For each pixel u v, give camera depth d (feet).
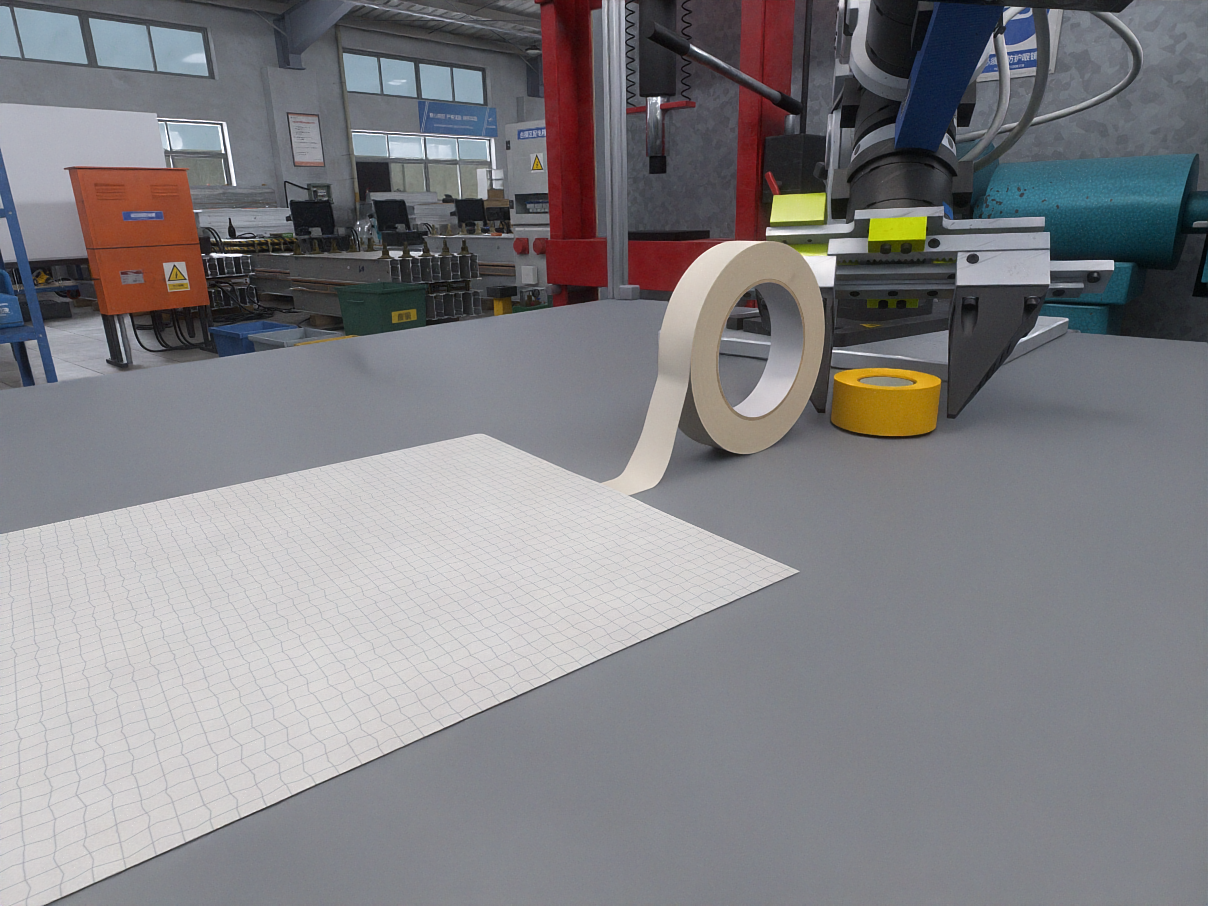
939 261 1.348
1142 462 1.142
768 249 1.140
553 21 6.445
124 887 0.460
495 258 25.568
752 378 1.752
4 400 1.722
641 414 1.474
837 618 0.737
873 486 1.073
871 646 0.689
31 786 0.541
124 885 0.462
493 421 1.451
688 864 0.466
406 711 0.613
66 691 0.650
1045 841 0.476
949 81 1.254
